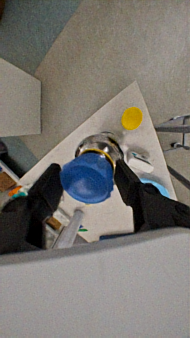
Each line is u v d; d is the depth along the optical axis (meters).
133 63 0.652
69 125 1.011
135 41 0.585
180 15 0.476
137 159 0.200
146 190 0.051
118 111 0.211
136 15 0.516
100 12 0.538
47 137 1.149
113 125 0.229
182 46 0.546
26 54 0.739
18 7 0.585
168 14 0.485
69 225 0.399
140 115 0.160
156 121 0.821
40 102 0.940
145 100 0.759
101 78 0.742
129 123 0.171
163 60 0.607
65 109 0.931
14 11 0.599
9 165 1.625
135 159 0.199
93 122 0.235
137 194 0.053
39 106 0.950
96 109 0.875
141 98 0.189
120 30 0.570
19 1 0.568
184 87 0.657
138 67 0.658
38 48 0.704
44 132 1.121
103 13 0.538
